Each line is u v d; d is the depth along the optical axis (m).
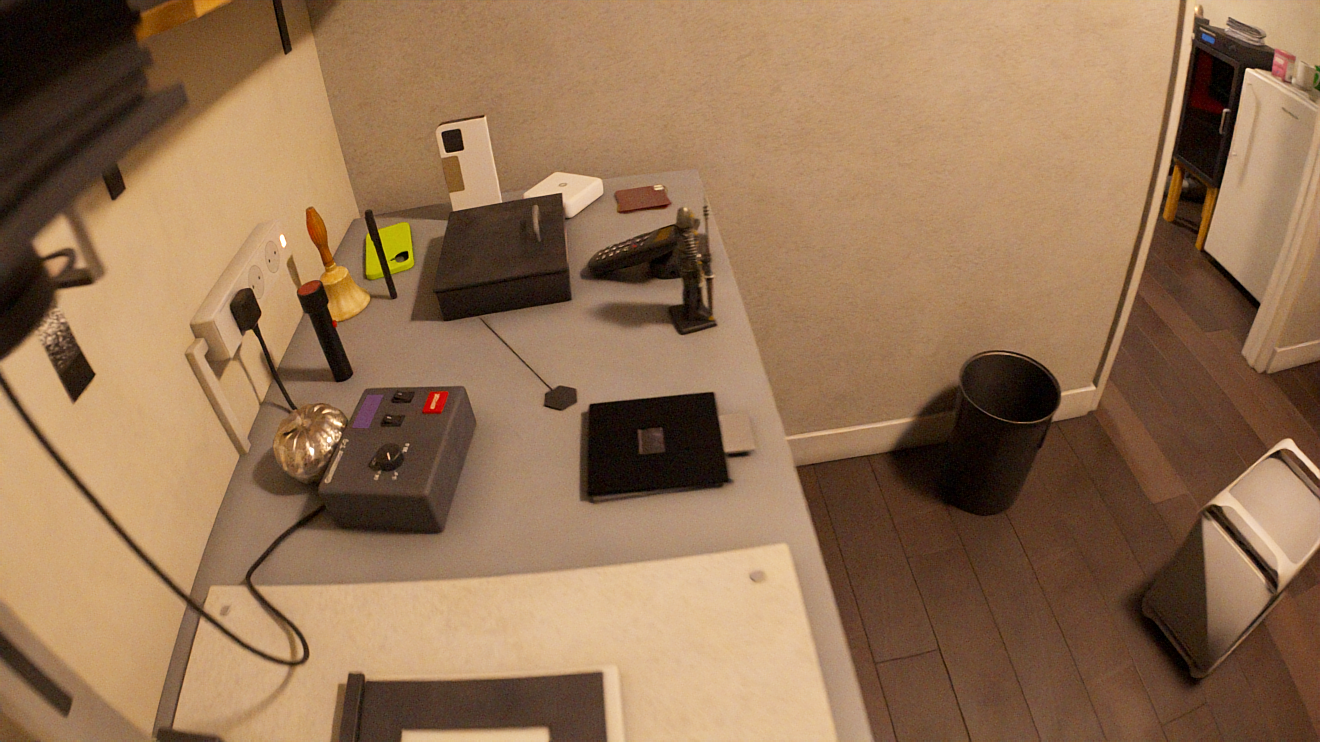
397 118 1.134
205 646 0.511
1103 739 1.072
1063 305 1.534
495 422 0.755
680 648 0.513
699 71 1.146
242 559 0.617
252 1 0.792
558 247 0.931
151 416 0.573
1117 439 1.684
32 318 0.125
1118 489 1.555
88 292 0.484
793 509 0.636
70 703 0.278
